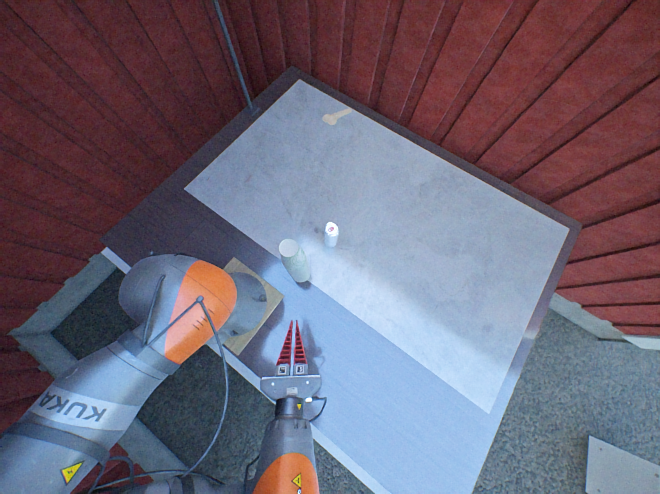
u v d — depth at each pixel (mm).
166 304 421
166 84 1354
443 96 989
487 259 931
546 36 695
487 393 787
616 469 1333
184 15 1245
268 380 515
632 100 697
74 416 326
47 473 293
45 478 290
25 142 1032
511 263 927
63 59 989
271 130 1114
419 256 931
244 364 807
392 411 770
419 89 1042
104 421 345
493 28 745
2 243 1159
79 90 1091
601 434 1504
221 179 1028
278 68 1414
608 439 1497
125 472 1175
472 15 749
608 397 1568
